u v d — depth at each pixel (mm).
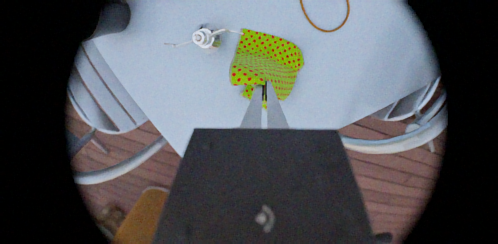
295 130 121
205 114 359
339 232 72
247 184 93
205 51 261
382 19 269
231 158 105
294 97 338
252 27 287
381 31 278
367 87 324
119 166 341
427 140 225
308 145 111
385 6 259
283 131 121
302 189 90
